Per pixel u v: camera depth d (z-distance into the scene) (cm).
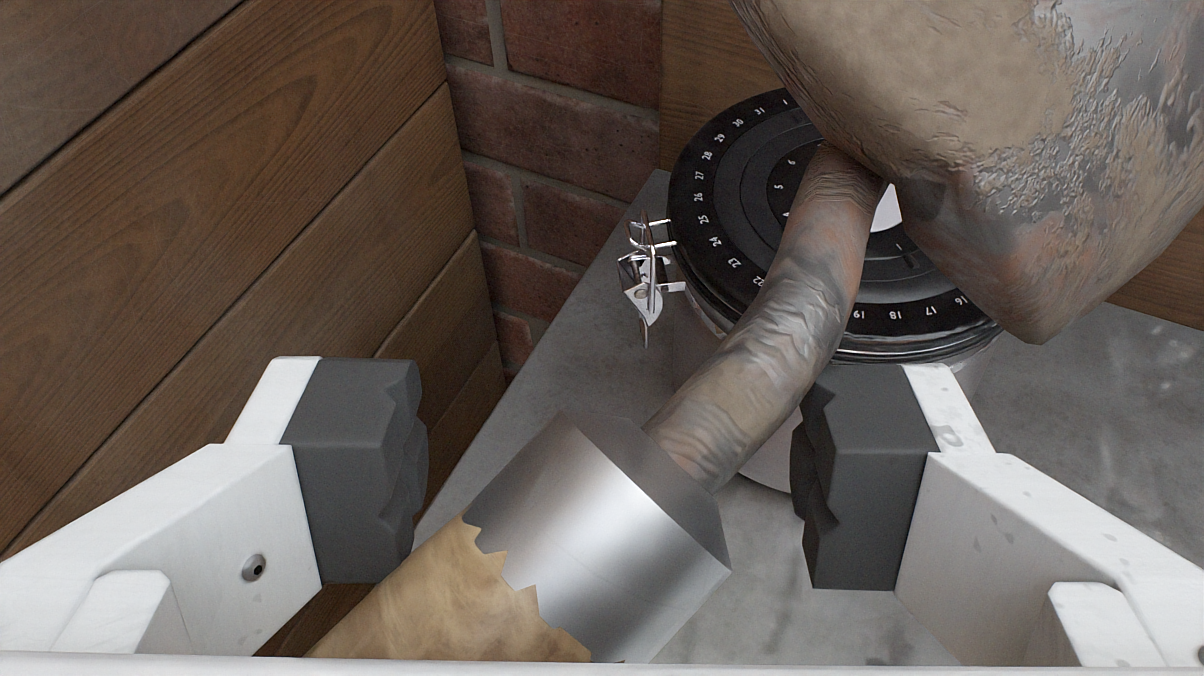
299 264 47.3
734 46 42.9
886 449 8.5
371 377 9.5
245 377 46.4
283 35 40.9
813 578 9.4
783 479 36.7
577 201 60.4
